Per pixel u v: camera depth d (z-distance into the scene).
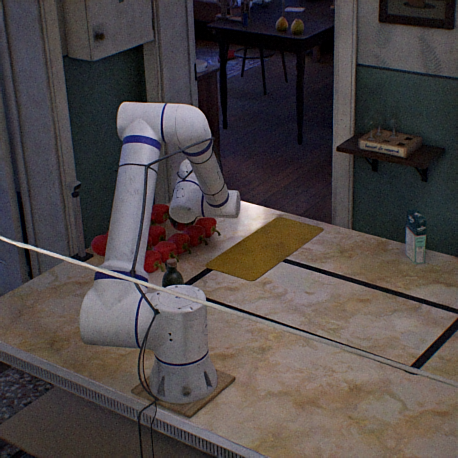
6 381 4.100
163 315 2.603
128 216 2.764
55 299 3.282
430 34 3.556
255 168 6.194
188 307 2.606
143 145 2.832
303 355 2.910
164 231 3.600
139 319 2.637
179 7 4.383
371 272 3.373
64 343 3.024
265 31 6.350
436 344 2.941
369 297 3.215
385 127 3.810
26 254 4.518
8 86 4.118
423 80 3.639
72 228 4.297
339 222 4.092
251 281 3.344
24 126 4.174
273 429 2.591
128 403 2.727
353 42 3.738
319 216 5.489
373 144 3.672
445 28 3.490
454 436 2.542
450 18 3.465
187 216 3.389
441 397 2.697
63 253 4.344
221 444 2.546
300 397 2.717
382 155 3.647
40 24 3.900
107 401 2.778
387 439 2.538
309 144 6.555
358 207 4.030
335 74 3.855
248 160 6.327
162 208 3.777
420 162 3.567
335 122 3.926
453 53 3.530
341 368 2.841
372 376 2.799
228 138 6.723
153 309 2.601
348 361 2.873
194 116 2.840
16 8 3.927
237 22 6.593
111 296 2.672
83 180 4.318
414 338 2.976
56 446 3.315
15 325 3.136
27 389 4.040
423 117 3.696
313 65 8.302
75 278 3.414
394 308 3.144
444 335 2.986
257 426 2.605
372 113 3.821
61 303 3.255
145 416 2.693
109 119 4.375
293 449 2.513
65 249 4.325
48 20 3.906
